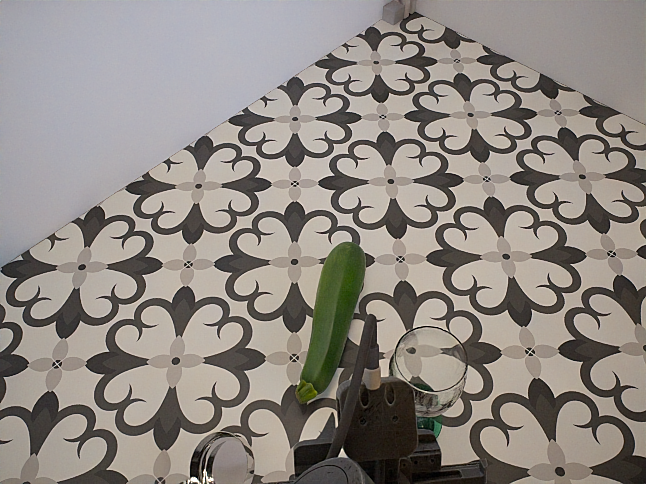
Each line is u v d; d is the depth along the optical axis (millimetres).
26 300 749
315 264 777
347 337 715
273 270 772
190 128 891
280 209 832
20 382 685
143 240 803
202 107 886
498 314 731
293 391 675
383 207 833
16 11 616
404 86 984
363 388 387
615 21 865
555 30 937
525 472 621
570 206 831
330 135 918
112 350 707
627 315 729
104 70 730
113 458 633
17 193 735
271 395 673
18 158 710
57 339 717
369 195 846
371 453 381
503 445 637
